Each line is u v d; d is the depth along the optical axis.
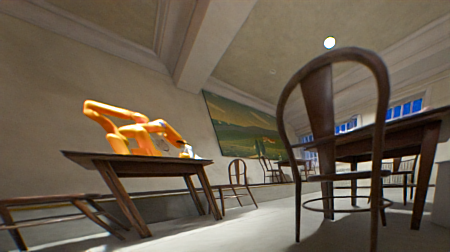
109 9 1.512
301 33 1.904
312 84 0.417
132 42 1.847
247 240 0.835
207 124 2.713
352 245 0.679
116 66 1.866
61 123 1.636
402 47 2.171
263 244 0.764
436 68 2.355
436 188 0.831
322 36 1.965
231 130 3.021
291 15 1.689
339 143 0.862
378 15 1.757
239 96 3.045
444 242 0.643
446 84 2.374
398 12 1.741
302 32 1.892
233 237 0.900
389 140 0.731
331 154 0.505
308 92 0.433
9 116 1.429
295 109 3.712
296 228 0.706
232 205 2.089
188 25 1.570
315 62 0.376
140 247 0.849
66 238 1.114
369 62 0.329
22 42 1.431
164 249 0.794
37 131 1.541
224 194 1.982
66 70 1.618
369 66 0.335
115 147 1.096
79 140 1.734
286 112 3.890
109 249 0.854
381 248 0.632
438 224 0.857
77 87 1.681
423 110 0.612
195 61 1.873
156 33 1.767
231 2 1.298
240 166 3.311
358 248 0.647
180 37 1.724
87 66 1.712
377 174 0.455
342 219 1.115
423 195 0.716
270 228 1.025
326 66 0.378
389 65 2.370
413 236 0.727
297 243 0.737
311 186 3.562
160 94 2.197
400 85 2.698
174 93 2.314
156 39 1.832
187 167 1.148
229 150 3.042
